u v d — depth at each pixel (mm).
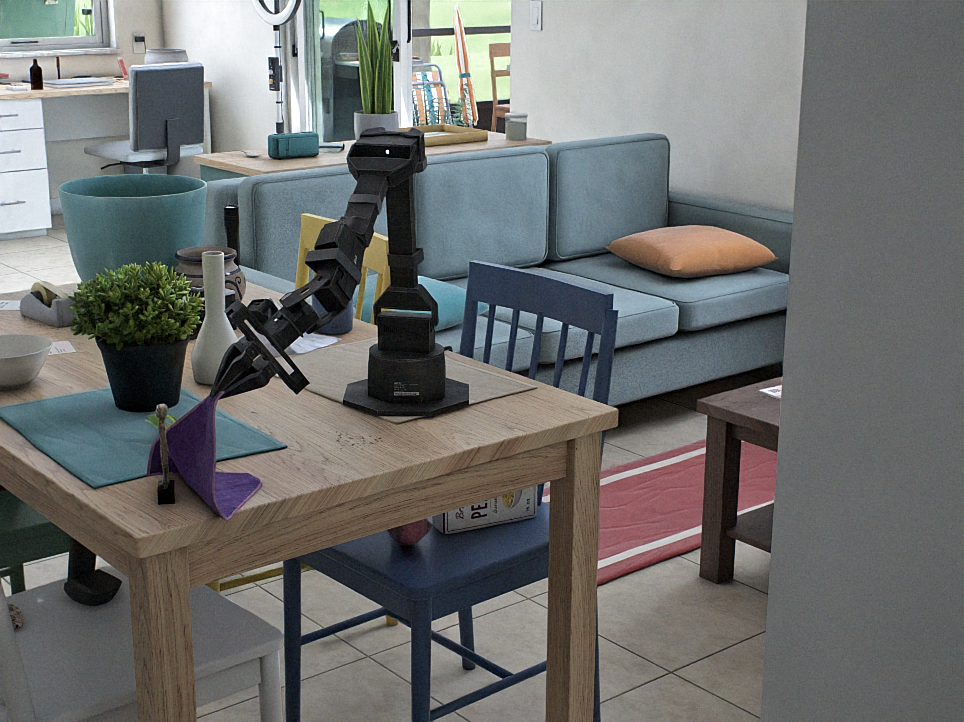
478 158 4579
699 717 2856
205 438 1948
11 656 1900
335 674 3017
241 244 4147
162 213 2873
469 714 2863
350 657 3090
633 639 3177
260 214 4096
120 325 2212
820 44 518
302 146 4696
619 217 5006
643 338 4336
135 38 8215
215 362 2422
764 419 3233
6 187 7306
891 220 507
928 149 491
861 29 503
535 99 5940
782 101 4959
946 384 502
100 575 2317
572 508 2340
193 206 2931
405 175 2130
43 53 7882
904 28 490
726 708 2890
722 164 5217
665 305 4394
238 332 2776
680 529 3758
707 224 5082
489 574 2459
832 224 528
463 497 2204
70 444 2140
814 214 533
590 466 2341
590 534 2377
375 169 2114
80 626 2224
